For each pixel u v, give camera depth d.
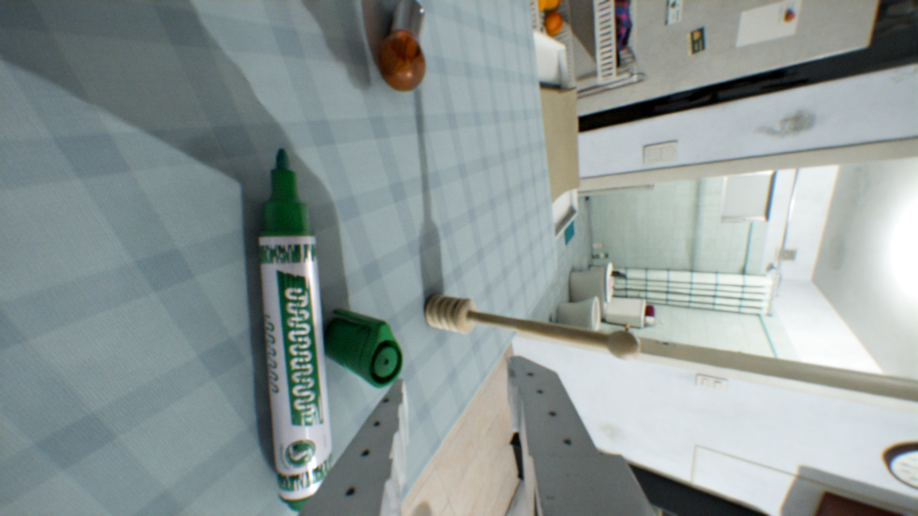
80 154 0.069
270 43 0.101
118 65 0.073
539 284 0.330
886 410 1.127
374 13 0.136
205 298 0.089
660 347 1.599
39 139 0.064
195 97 0.086
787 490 1.473
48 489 0.066
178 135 0.083
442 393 0.189
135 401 0.078
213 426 0.092
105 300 0.073
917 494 1.181
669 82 1.124
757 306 3.049
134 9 0.075
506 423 2.254
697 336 2.978
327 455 0.106
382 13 0.140
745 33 0.968
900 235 2.093
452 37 0.185
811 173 3.036
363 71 0.133
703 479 1.719
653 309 3.325
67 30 0.066
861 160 0.904
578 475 0.051
